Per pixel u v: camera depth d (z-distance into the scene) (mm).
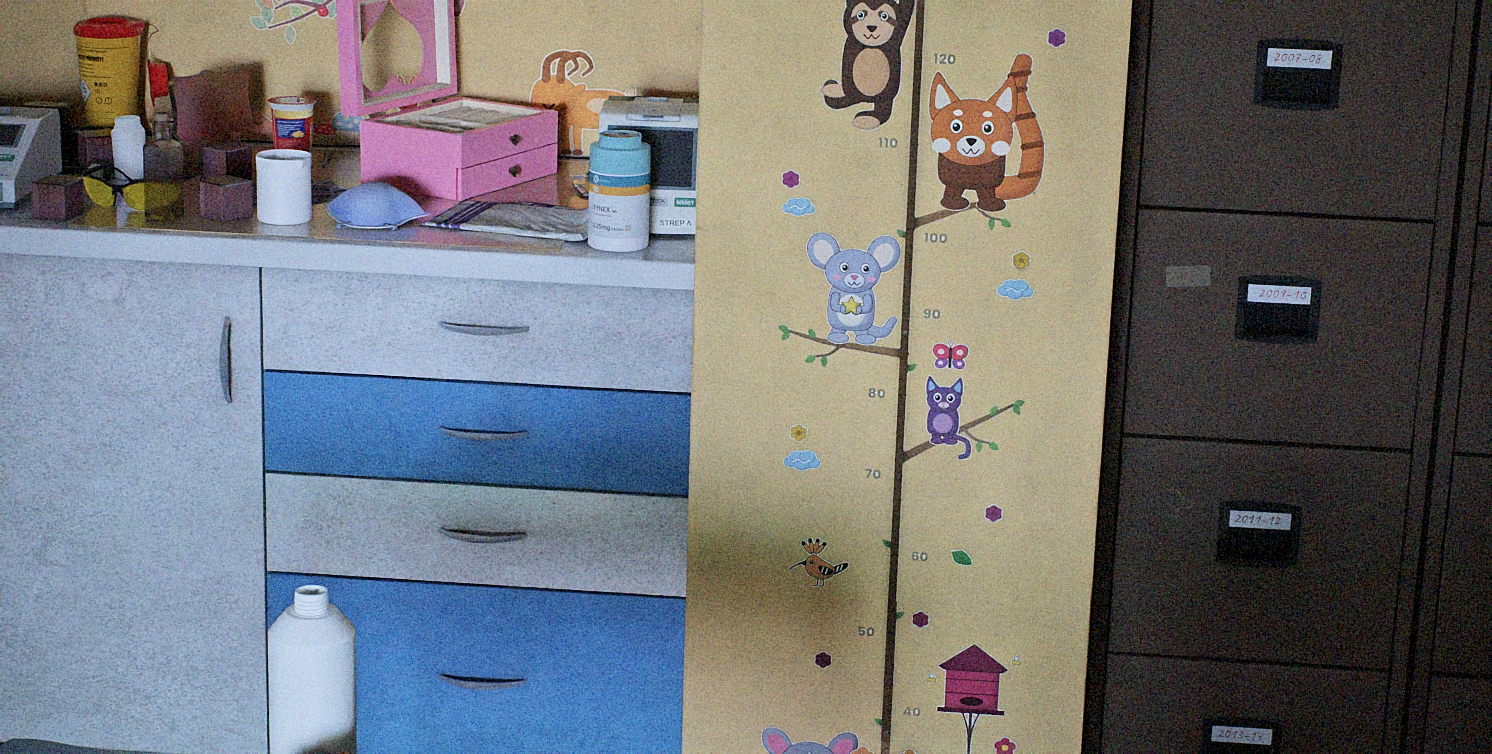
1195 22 3450
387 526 3772
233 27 4235
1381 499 3591
